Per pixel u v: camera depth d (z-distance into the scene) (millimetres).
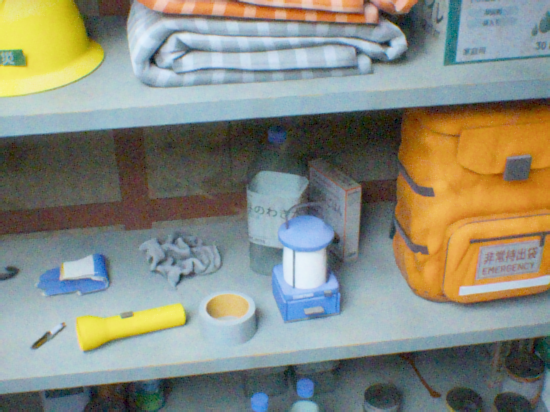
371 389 1779
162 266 1570
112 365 1365
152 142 1674
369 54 1230
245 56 1192
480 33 1234
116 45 1355
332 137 1729
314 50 1208
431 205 1387
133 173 1700
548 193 1399
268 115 1163
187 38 1169
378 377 1903
